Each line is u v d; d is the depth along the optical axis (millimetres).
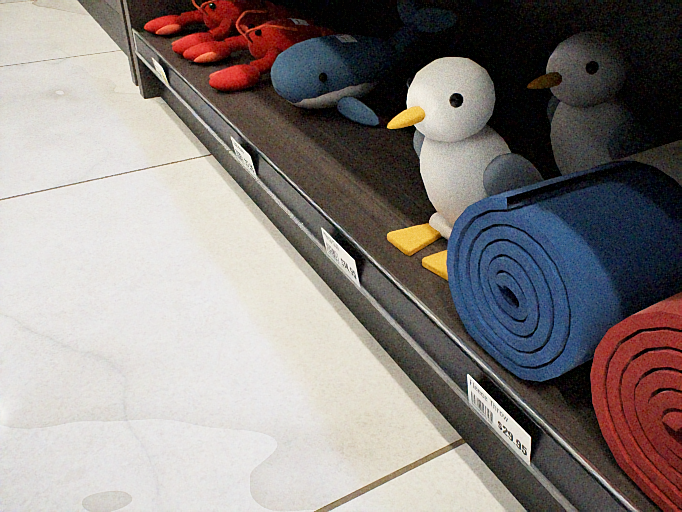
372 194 595
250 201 824
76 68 1275
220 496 459
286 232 740
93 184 860
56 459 484
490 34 770
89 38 1459
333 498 458
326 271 662
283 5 1172
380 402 535
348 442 500
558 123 525
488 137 452
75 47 1398
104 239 745
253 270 695
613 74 472
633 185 392
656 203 379
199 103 808
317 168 640
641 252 354
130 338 600
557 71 485
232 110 771
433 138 438
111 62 1310
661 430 305
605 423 339
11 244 734
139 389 546
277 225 762
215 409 527
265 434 506
